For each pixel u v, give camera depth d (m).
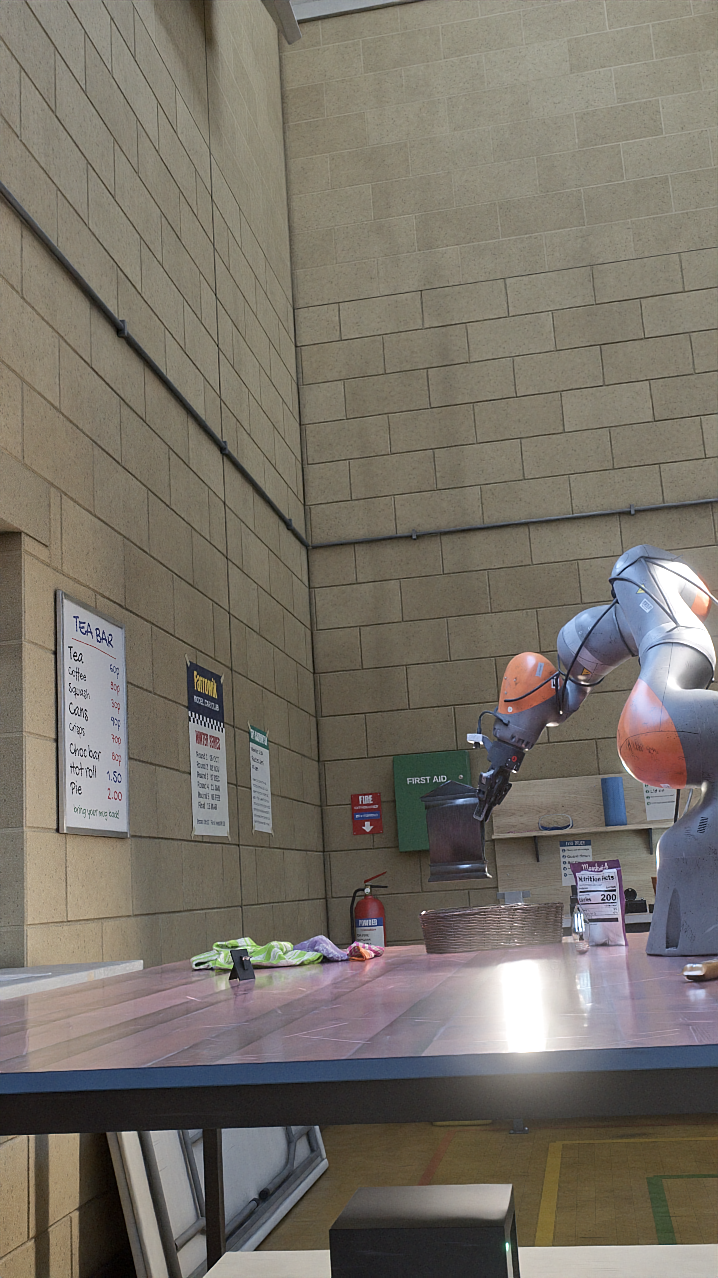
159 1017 1.498
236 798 4.597
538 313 6.348
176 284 4.480
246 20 6.146
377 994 1.626
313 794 5.928
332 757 6.107
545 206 6.449
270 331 5.988
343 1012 1.416
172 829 3.850
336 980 1.925
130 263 3.985
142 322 4.048
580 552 6.068
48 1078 1.067
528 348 6.319
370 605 6.218
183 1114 1.051
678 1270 2.494
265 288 5.970
